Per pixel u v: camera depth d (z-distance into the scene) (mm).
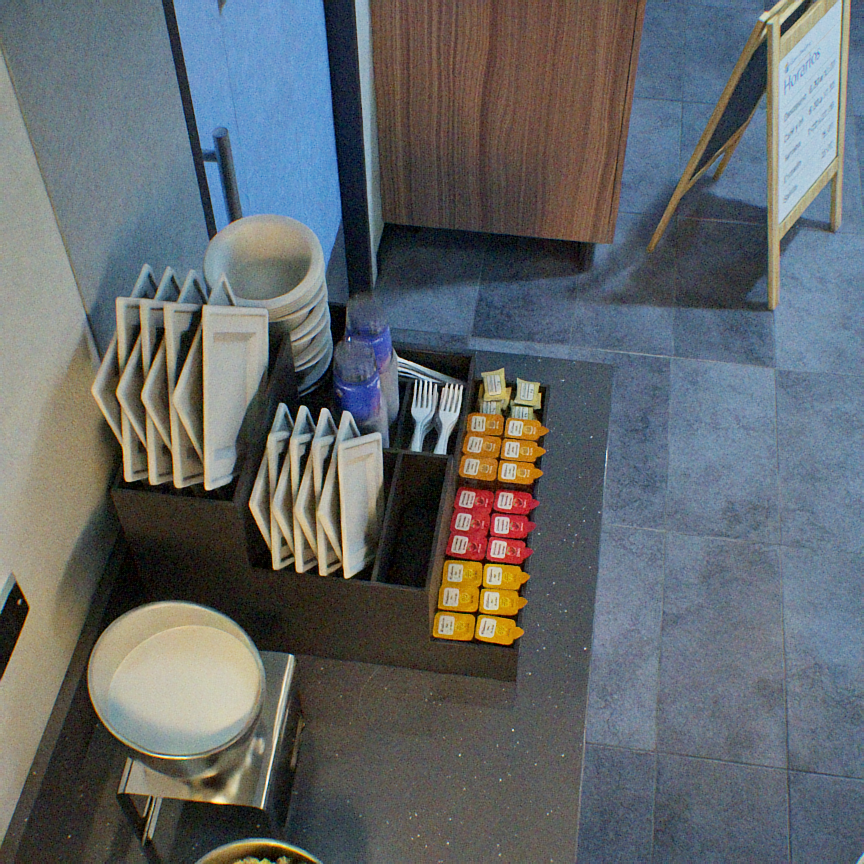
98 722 1515
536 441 1707
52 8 1212
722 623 2695
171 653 1303
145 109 1493
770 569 2782
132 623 1281
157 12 1497
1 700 1280
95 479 1474
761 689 2596
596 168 3118
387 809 1446
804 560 2797
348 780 1468
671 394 3108
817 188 3265
